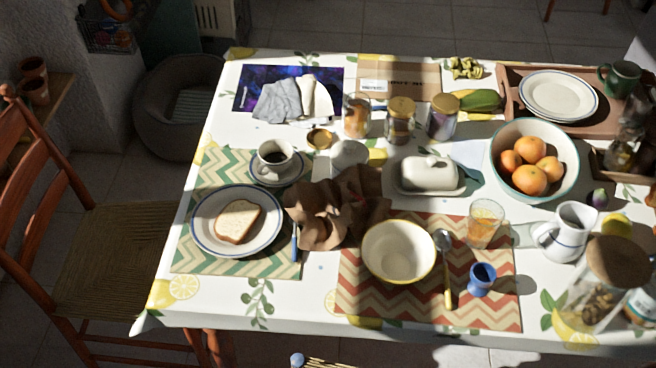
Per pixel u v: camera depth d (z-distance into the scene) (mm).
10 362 1814
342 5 3192
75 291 1473
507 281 1137
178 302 1109
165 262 1169
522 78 1557
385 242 1172
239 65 1603
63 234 2145
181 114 2466
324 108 1449
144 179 2329
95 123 2304
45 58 2061
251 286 1133
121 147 2418
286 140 1405
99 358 1668
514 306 1100
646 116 1457
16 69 2024
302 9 3164
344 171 1256
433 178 1262
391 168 1324
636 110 1472
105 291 1475
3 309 1938
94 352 1837
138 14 2161
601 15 3132
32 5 1886
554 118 1408
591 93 1475
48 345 1852
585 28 3049
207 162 1350
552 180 1273
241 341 1863
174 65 2512
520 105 1483
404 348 1849
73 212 2216
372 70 1582
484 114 1470
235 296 1118
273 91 1512
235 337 1872
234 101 1500
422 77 1562
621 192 1297
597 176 1309
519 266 1165
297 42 2958
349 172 1233
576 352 1093
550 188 1290
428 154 1375
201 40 2675
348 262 1166
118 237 1589
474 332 1069
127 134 2472
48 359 1821
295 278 1140
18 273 1294
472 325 1074
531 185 1224
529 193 1235
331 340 1866
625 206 1270
